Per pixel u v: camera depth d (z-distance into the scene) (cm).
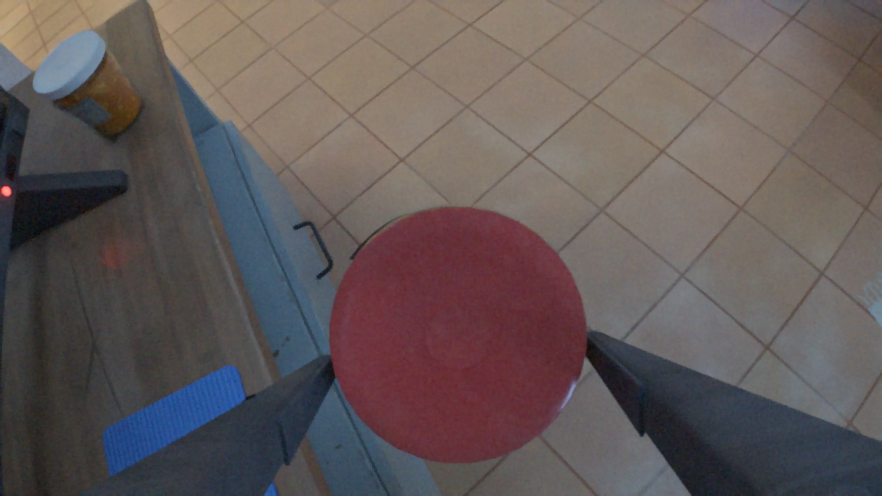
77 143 50.6
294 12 139.9
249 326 37.5
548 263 12.7
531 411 12.5
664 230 93.2
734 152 97.2
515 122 109.3
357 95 120.9
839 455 6.0
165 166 46.0
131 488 7.3
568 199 99.4
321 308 69.9
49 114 54.2
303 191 111.7
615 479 77.2
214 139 79.5
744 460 6.6
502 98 112.7
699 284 87.7
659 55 110.7
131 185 46.0
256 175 78.0
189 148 47.0
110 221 44.6
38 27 174.3
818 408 74.9
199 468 8.0
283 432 10.6
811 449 6.3
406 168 109.2
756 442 6.9
